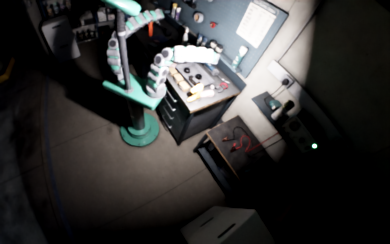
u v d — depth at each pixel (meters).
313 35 0.673
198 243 0.796
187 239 0.966
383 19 0.284
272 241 0.717
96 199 1.263
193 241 0.863
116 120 1.836
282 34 0.850
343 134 0.721
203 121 1.698
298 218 0.808
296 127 0.837
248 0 0.892
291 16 0.728
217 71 1.419
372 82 0.469
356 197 0.675
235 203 1.632
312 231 0.761
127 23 0.862
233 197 1.483
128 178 1.495
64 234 0.940
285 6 0.721
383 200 0.472
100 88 2.041
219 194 1.656
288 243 0.755
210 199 1.598
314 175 1.011
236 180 1.640
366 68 0.475
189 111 1.145
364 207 0.609
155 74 0.971
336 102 0.712
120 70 1.063
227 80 1.460
